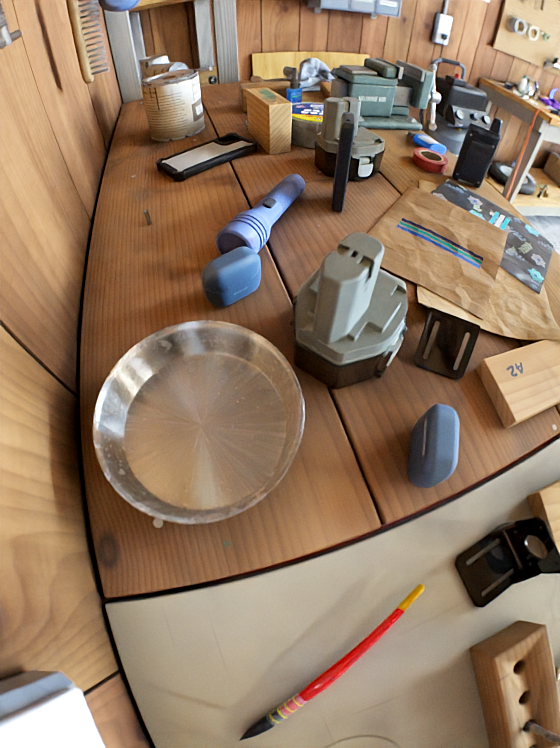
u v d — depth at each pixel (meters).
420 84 0.500
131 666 0.163
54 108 0.270
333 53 1.195
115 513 0.221
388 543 0.216
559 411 0.267
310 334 0.236
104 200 0.422
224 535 0.218
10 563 0.121
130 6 0.388
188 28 0.938
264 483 0.219
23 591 0.120
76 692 0.081
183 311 0.314
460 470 0.242
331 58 1.217
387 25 1.082
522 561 0.195
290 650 0.178
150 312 0.314
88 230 0.387
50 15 0.206
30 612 0.117
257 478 0.228
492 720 0.125
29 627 0.109
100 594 0.195
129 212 0.401
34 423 0.194
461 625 0.181
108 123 0.550
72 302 0.306
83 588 0.178
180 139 0.524
